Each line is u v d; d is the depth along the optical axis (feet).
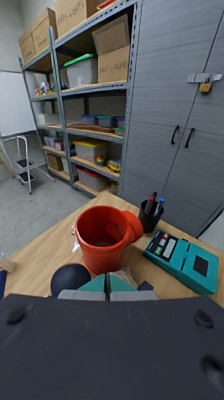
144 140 2.542
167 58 1.579
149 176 2.907
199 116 1.702
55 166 6.921
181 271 0.880
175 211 2.853
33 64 4.114
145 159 2.757
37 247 1.177
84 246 0.682
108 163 4.184
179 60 1.506
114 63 2.359
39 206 5.361
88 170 5.168
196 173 2.143
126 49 2.070
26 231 4.255
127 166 3.214
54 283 0.608
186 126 1.892
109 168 4.203
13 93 5.204
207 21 1.148
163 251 1.047
